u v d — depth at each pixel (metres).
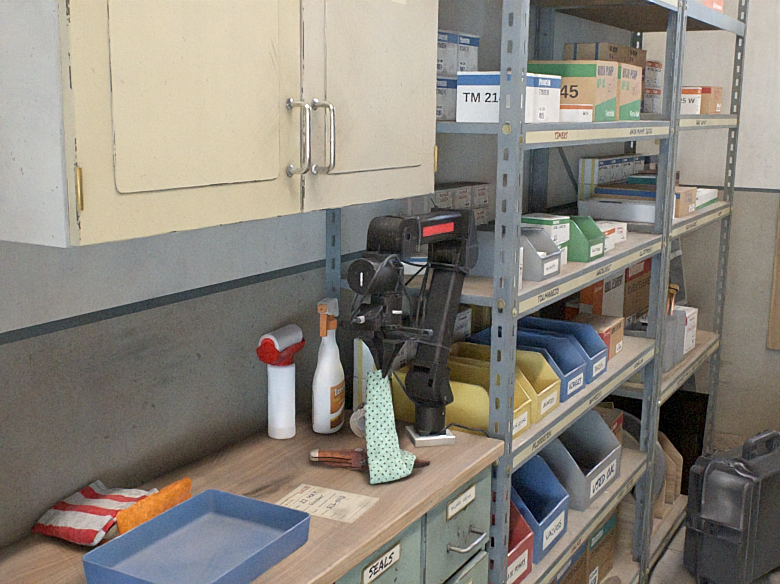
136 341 1.613
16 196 1.136
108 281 1.543
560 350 2.429
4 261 1.366
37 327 1.430
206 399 1.788
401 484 1.652
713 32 4.200
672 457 3.617
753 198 4.224
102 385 1.556
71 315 1.484
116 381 1.582
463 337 2.472
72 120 1.073
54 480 1.490
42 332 1.439
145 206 1.184
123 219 1.154
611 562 3.022
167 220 1.220
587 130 2.152
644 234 2.864
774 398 4.313
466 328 2.482
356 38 1.553
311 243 2.034
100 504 1.437
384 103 1.651
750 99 4.165
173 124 1.207
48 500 1.483
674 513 3.512
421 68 1.752
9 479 1.415
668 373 3.199
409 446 1.838
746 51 4.143
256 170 1.363
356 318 1.562
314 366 2.095
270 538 1.430
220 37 1.267
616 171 3.509
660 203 2.899
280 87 1.395
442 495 1.652
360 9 1.554
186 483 1.457
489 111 1.883
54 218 1.108
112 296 1.554
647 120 2.820
